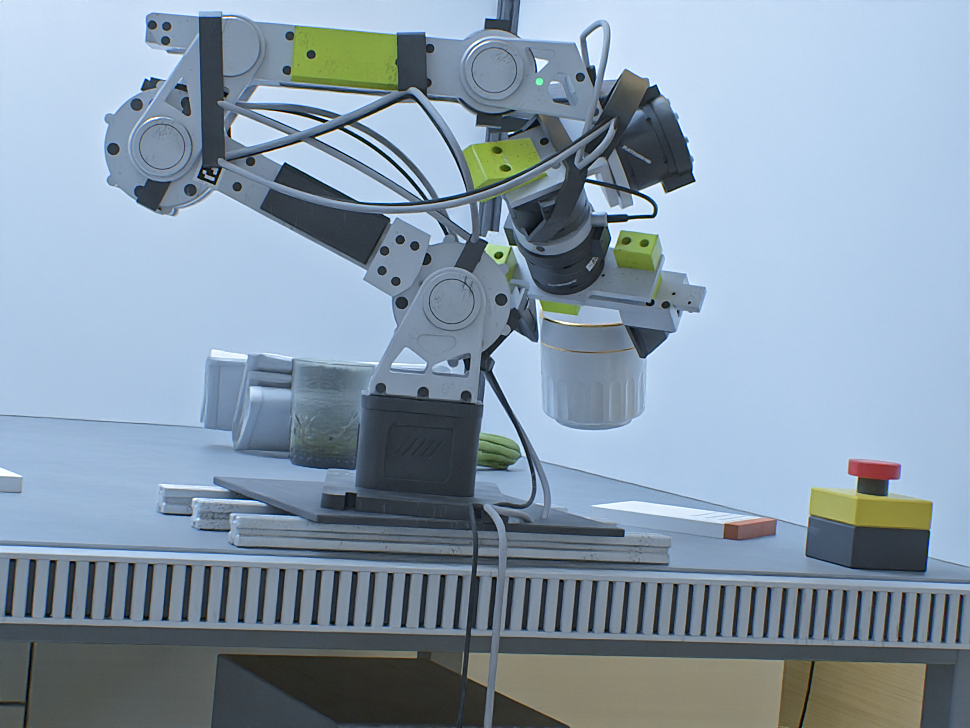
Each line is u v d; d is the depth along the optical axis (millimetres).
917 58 2016
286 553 1591
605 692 2992
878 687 4810
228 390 2362
